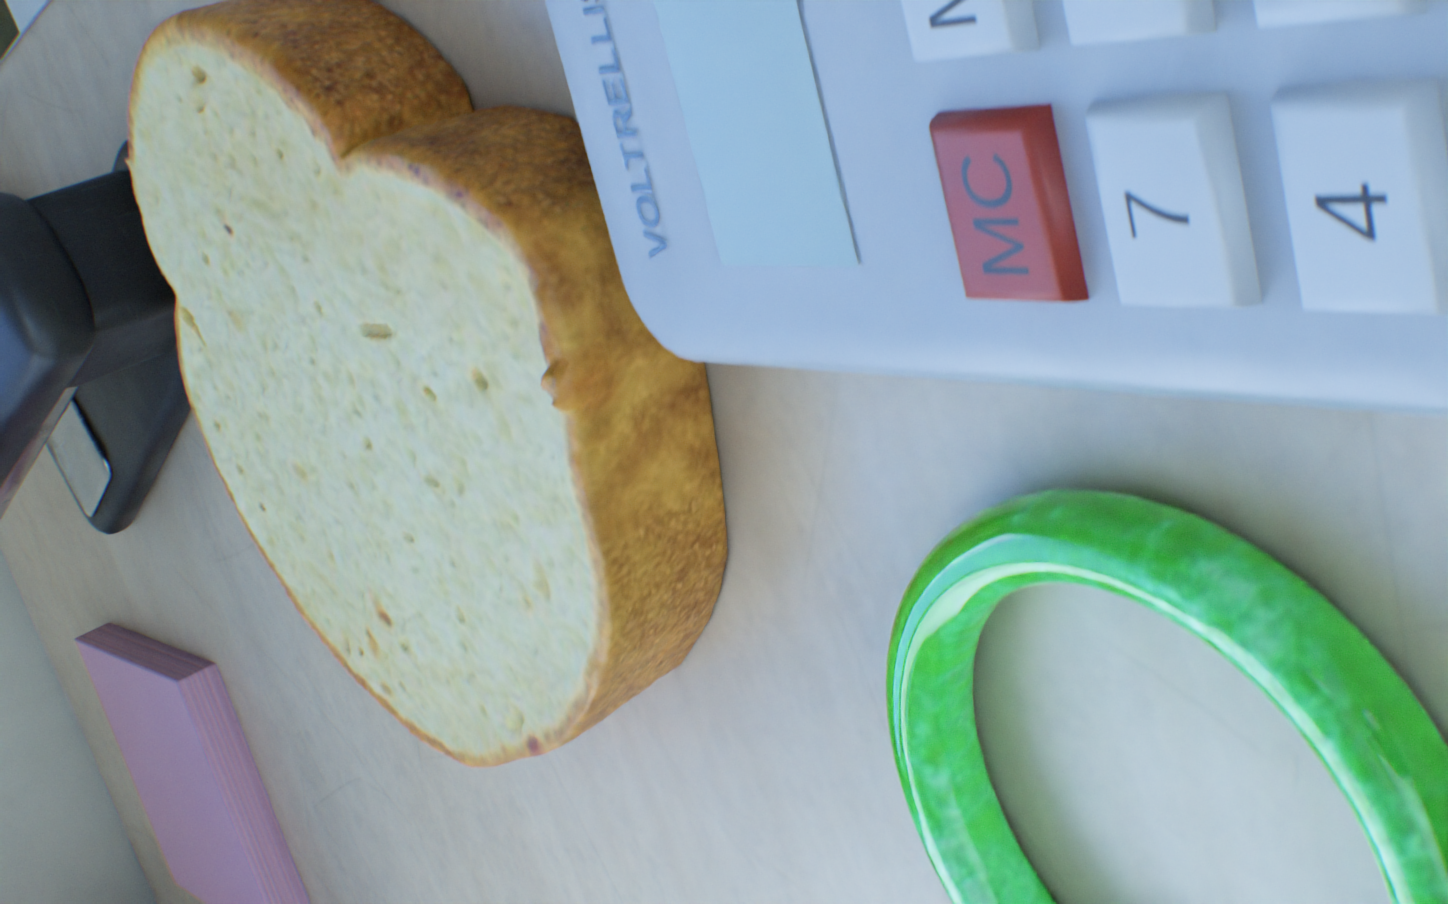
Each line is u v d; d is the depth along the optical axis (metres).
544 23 0.238
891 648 0.214
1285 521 0.176
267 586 0.401
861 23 0.168
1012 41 0.153
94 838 0.593
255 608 0.413
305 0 0.267
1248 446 0.176
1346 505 0.170
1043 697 0.214
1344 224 0.137
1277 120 0.138
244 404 0.308
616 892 0.324
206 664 0.451
